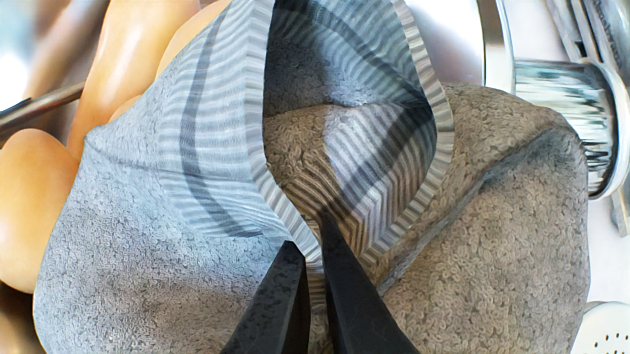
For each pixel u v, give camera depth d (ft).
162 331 0.361
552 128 0.296
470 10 0.449
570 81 0.593
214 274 0.466
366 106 0.350
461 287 0.320
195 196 0.289
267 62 0.373
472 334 0.314
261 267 0.457
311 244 0.276
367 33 0.309
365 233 0.338
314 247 0.278
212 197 0.281
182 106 0.283
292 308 0.249
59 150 0.513
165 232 0.474
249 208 0.272
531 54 0.870
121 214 0.475
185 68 0.297
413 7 0.566
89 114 0.654
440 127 0.277
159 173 0.298
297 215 0.267
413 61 0.272
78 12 0.746
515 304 0.323
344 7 0.302
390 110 0.337
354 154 0.348
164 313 0.392
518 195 0.345
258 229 0.313
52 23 0.703
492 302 0.319
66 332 0.370
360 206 0.352
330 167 0.353
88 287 0.406
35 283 0.461
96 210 0.467
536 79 0.595
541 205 0.345
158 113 0.305
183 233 0.469
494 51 0.419
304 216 0.329
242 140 0.230
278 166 0.362
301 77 0.381
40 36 0.686
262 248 0.436
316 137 0.355
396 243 0.318
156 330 0.361
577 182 0.328
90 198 0.470
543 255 0.337
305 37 0.347
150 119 0.310
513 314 0.322
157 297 0.416
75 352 0.358
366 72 0.356
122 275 0.432
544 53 0.872
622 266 0.731
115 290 0.410
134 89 0.677
